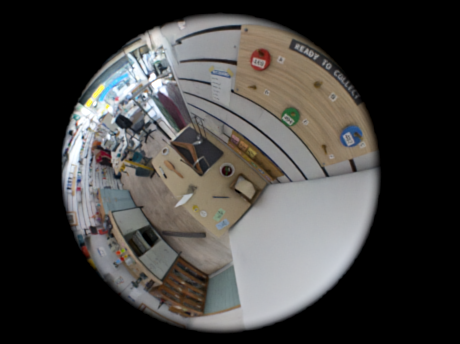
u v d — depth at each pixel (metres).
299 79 0.056
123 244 0.434
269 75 0.091
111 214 0.533
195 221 1.334
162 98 0.473
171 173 0.592
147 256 0.594
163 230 1.272
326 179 0.144
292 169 0.286
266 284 0.076
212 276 0.968
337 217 0.061
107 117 1.150
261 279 0.097
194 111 0.499
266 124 0.235
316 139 0.119
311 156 0.171
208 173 0.590
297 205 0.215
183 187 0.571
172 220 1.327
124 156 0.642
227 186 0.572
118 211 0.702
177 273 0.788
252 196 0.511
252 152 0.420
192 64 0.151
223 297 0.408
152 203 1.383
